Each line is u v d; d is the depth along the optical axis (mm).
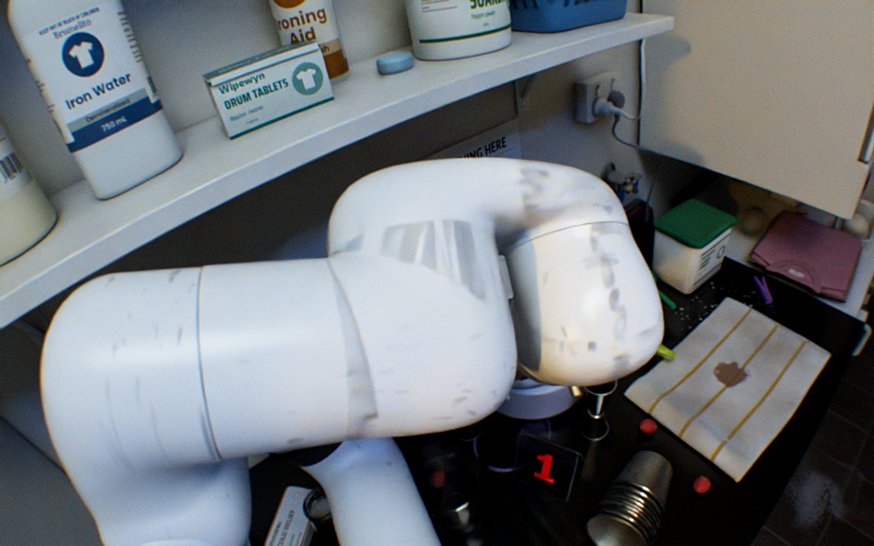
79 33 239
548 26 482
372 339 160
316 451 351
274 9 386
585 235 222
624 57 854
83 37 242
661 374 703
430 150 662
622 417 662
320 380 151
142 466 136
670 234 799
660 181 1167
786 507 1212
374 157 609
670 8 758
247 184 298
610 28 484
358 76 451
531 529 553
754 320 747
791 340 693
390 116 346
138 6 355
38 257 249
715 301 813
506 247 251
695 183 1333
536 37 481
